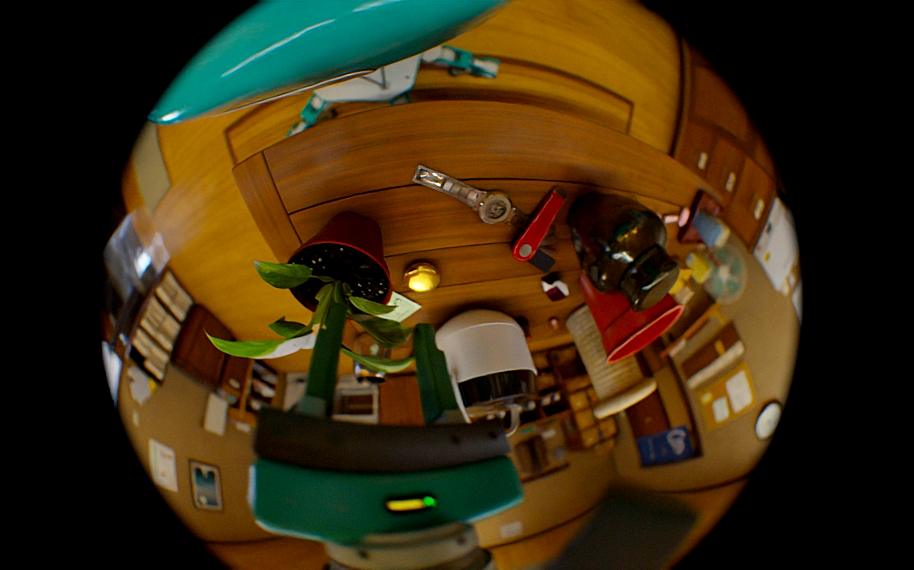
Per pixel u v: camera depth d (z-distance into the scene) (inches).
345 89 13.05
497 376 10.46
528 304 15.40
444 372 4.91
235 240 31.12
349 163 6.45
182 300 31.64
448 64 13.61
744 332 16.25
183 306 31.92
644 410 73.54
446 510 1.98
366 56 2.25
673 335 46.55
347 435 2.37
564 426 85.40
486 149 6.90
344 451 2.16
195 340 34.56
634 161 7.01
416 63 12.41
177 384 25.47
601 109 22.73
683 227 10.48
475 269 11.84
